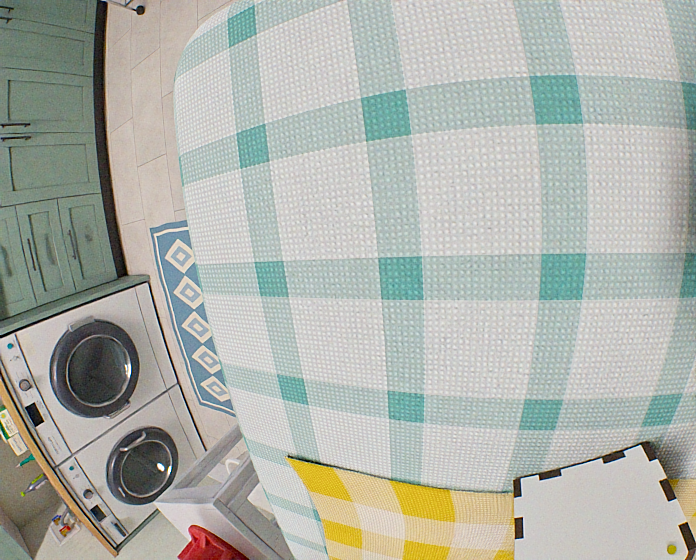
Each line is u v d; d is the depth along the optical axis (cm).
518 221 6.9
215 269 11.5
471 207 7.3
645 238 5.5
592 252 6.3
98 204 146.7
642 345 6.1
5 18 68.2
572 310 6.8
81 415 112.1
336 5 7.0
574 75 5.3
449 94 6.7
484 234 7.4
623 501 5.2
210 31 8.8
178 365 173.9
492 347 8.0
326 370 10.6
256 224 10.1
